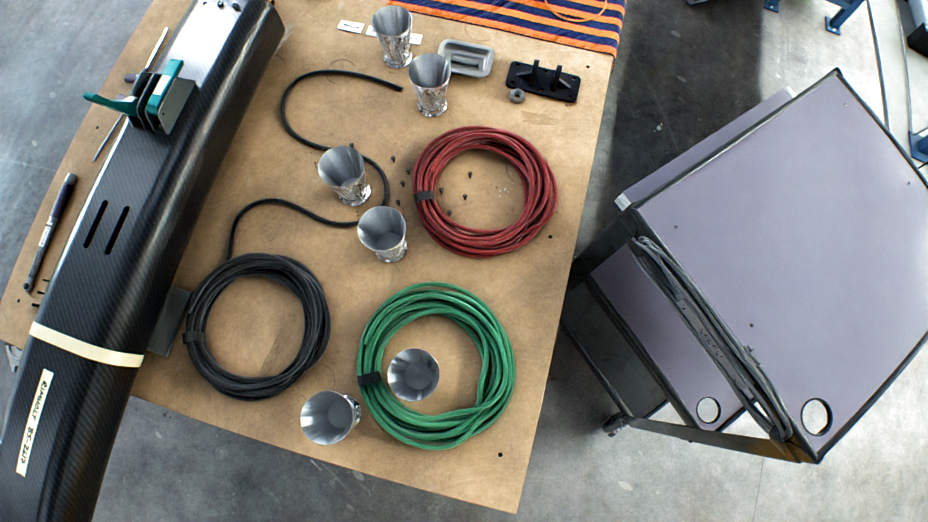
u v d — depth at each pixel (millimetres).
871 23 1385
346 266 935
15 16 2256
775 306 792
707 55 2199
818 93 919
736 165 865
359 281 927
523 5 1117
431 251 947
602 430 1730
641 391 1581
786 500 1662
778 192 852
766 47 2228
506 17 1106
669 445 1718
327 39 1082
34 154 2001
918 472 1678
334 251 943
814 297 797
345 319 907
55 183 975
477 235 940
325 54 1070
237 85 919
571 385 1773
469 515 1644
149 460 1662
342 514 1635
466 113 1033
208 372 843
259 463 1675
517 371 886
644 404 1570
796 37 2257
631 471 1692
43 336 735
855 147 886
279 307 911
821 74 2197
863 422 1741
